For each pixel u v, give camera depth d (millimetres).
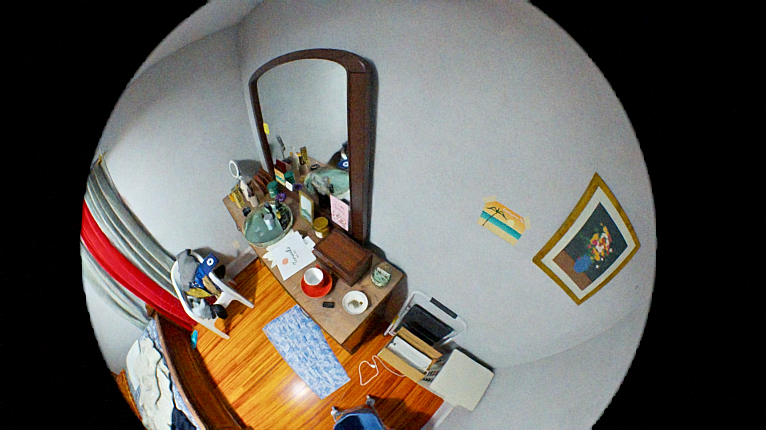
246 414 996
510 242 484
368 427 1024
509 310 629
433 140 473
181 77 368
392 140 565
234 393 1109
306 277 883
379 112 517
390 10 208
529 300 523
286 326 1634
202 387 853
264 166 1509
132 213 537
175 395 496
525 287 515
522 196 379
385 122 532
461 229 603
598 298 246
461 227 599
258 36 441
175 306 1068
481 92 286
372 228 971
